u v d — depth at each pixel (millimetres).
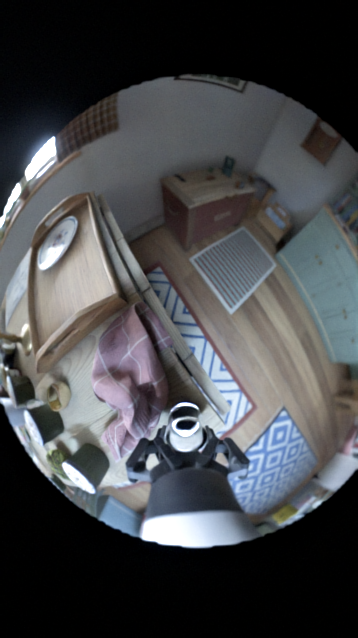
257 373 995
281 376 1018
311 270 983
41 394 145
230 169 774
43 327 181
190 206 687
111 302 191
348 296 703
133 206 818
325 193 631
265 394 962
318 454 815
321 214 620
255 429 878
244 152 816
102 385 145
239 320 1074
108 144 301
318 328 1183
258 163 999
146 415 167
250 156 888
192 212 749
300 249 987
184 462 91
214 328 1036
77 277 222
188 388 220
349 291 678
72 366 189
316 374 1077
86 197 249
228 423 865
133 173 584
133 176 604
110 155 374
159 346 228
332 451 813
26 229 238
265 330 1090
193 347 968
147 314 237
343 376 1145
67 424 149
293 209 1068
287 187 951
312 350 1131
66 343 169
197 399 217
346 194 380
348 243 516
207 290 1090
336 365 1156
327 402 1020
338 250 638
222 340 1024
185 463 89
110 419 181
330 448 835
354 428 951
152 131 375
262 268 1231
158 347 228
